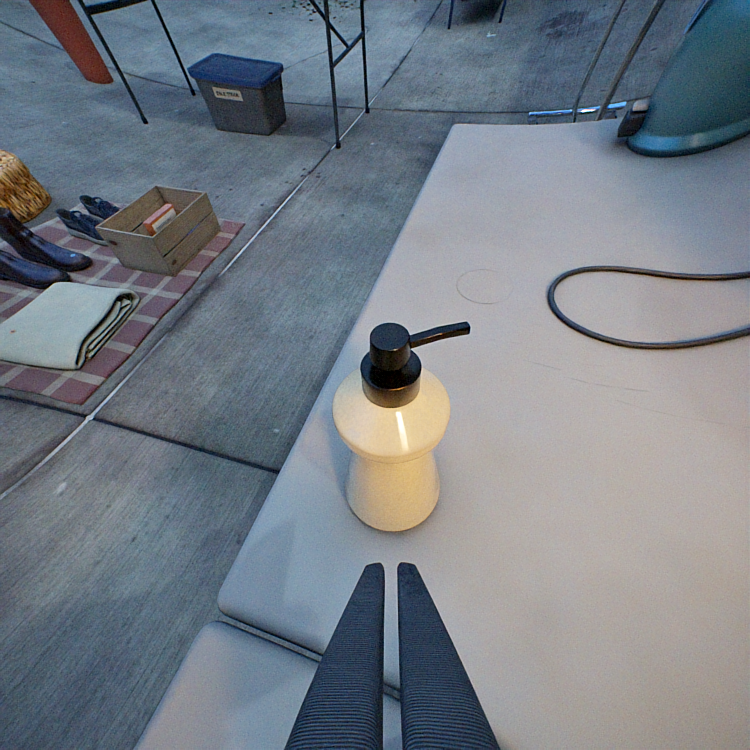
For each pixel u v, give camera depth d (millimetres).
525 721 229
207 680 247
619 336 403
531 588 265
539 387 369
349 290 1653
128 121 2930
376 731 54
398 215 2006
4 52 3360
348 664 62
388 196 2134
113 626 932
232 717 237
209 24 4335
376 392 188
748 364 372
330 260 1795
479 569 274
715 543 281
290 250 1863
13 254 1894
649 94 2567
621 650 246
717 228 498
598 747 227
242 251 1884
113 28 4018
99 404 1341
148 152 2637
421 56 3597
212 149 2650
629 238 505
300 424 1241
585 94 2735
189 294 1693
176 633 908
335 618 260
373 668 62
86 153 2600
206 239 1898
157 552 1020
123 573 996
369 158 2445
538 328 417
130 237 1651
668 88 591
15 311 1652
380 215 2016
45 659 919
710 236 490
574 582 266
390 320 439
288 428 1234
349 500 289
